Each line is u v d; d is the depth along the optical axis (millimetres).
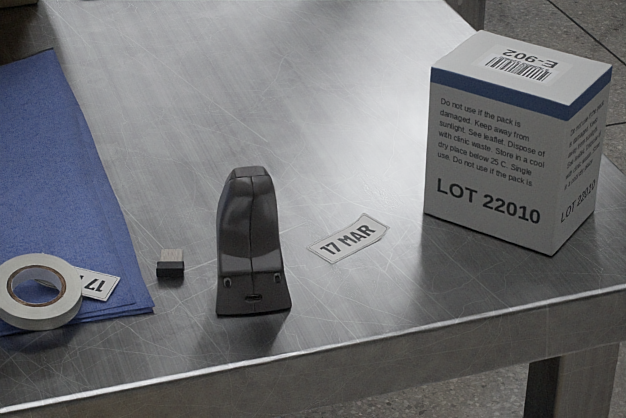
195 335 685
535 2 3328
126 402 653
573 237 764
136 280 722
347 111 894
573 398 805
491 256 747
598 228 772
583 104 714
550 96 705
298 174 823
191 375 659
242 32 1001
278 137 863
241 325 692
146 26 1011
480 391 2048
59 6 1044
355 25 1012
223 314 699
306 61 959
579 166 737
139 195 802
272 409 685
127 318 697
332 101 906
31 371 659
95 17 1025
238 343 680
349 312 702
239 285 696
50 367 662
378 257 746
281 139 861
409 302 710
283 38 992
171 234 766
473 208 763
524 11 3280
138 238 762
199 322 695
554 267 738
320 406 695
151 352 673
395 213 785
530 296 714
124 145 854
